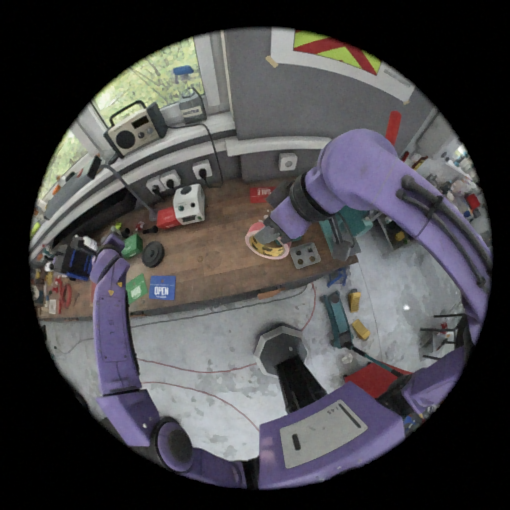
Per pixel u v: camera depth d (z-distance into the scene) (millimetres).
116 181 472
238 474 102
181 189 609
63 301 502
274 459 145
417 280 1513
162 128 401
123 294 197
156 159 495
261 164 661
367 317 1399
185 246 644
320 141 519
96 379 988
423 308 1374
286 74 260
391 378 735
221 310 1449
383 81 212
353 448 107
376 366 1019
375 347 1277
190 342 1333
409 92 205
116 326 154
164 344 1307
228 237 656
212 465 98
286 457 143
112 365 112
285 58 202
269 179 770
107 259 188
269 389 1183
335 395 301
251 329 1392
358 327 1339
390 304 1431
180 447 86
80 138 245
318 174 138
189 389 1151
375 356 1240
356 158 95
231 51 166
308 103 374
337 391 314
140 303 556
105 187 468
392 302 1437
